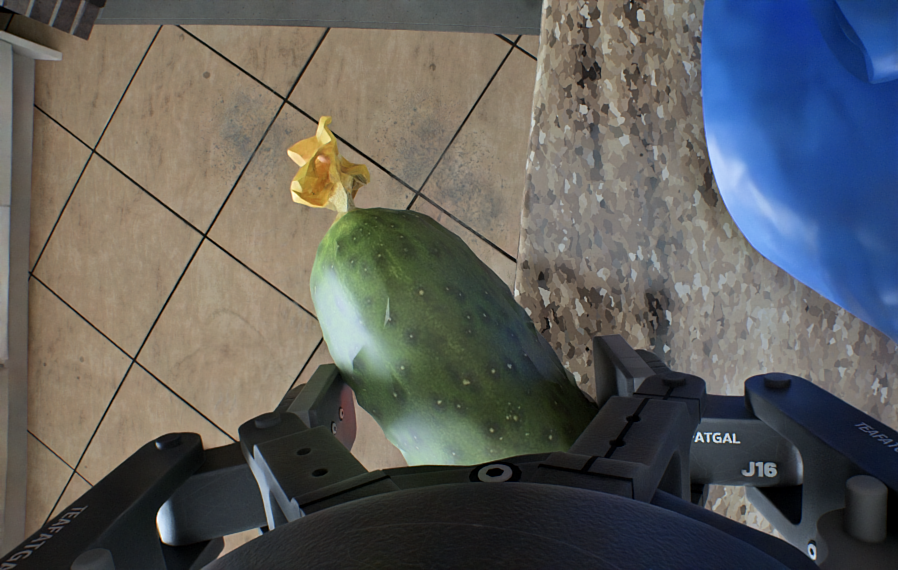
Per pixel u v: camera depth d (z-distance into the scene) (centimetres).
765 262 21.7
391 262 14.4
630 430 9.6
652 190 22.1
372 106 113.4
